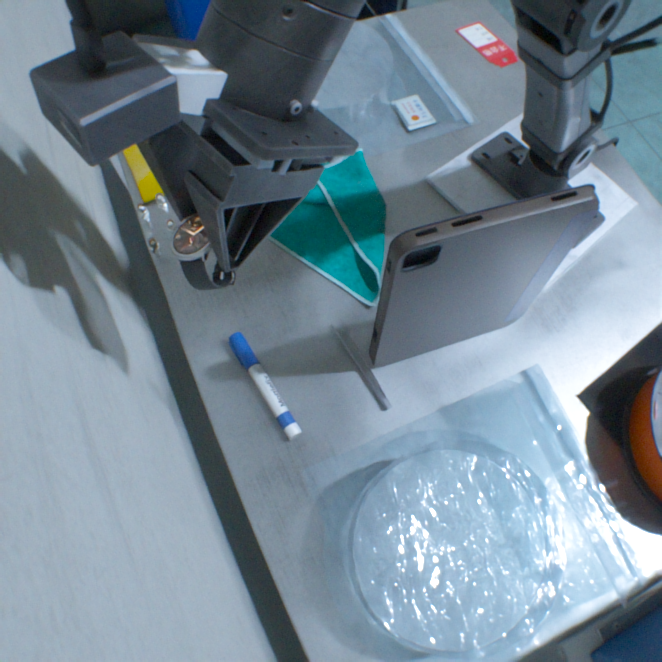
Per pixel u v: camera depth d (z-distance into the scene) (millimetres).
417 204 726
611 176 760
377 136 769
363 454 601
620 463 603
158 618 265
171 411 604
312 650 524
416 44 850
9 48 416
